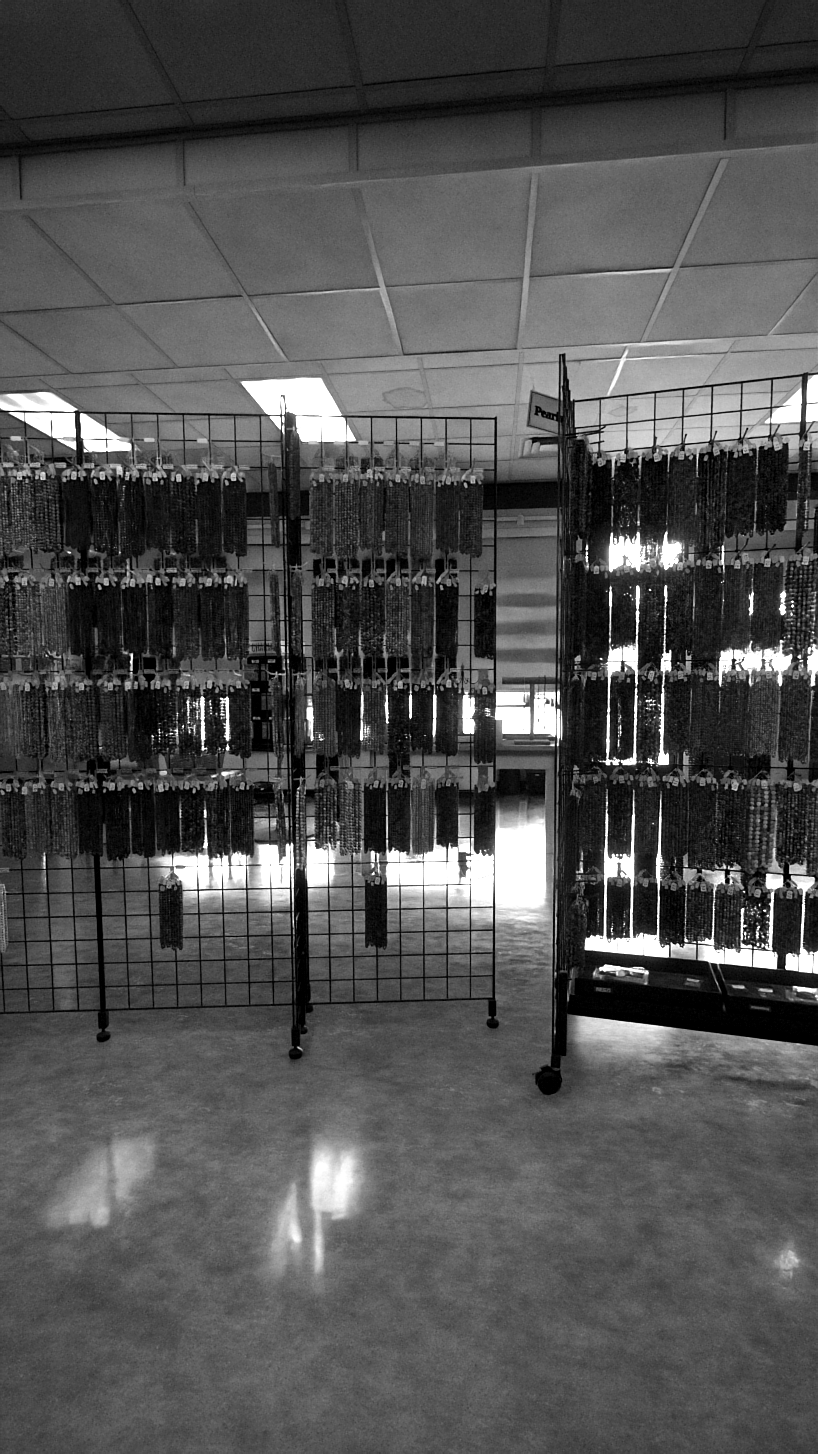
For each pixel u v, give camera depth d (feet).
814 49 6.825
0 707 6.640
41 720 6.618
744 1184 4.954
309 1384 3.562
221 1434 3.328
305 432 17.314
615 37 6.685
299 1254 4.370
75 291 9.777
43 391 14.744
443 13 6.429
